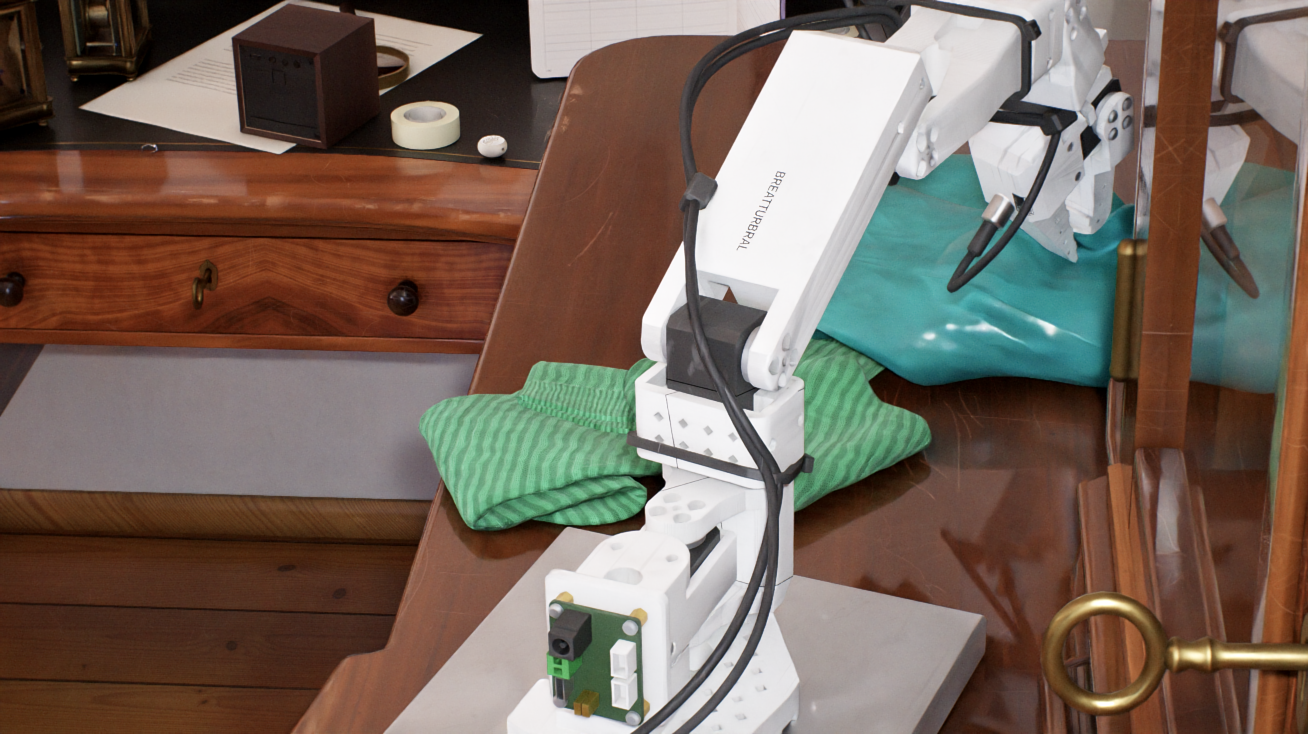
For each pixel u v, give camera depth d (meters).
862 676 0.996
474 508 1.121
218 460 3.126
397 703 1.020
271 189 2.145
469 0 2.508
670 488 0.968
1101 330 1.200
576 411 1.185
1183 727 0.756
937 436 1.188
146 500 3.144
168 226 2.181
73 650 2.947
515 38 2.421
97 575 3.080
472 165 2.178
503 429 1.162
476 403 1.191
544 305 1.309
